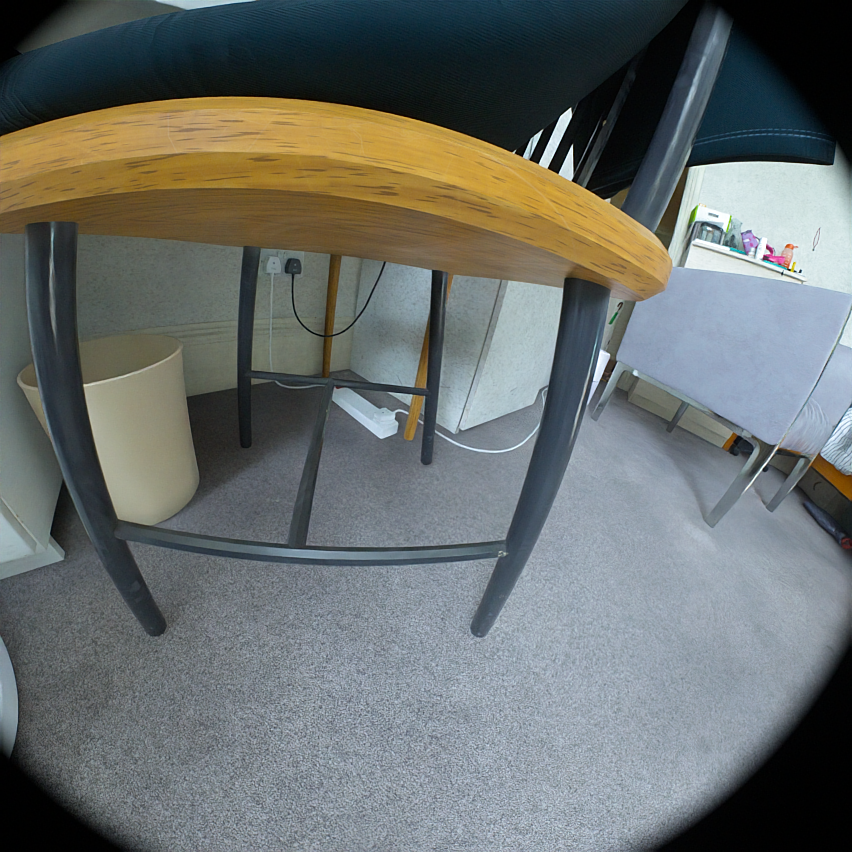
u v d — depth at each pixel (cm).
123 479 28.1
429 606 33.2
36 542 18.8
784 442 35.6
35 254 7.0
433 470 61.4
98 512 13.7
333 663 24.8
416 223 9.1
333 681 23.0
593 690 21.9
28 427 22.9
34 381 22.4
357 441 66.9
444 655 27.1
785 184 60.7
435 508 50.8
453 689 23.4
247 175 5.8
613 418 114.9
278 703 19.7
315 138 5.2
